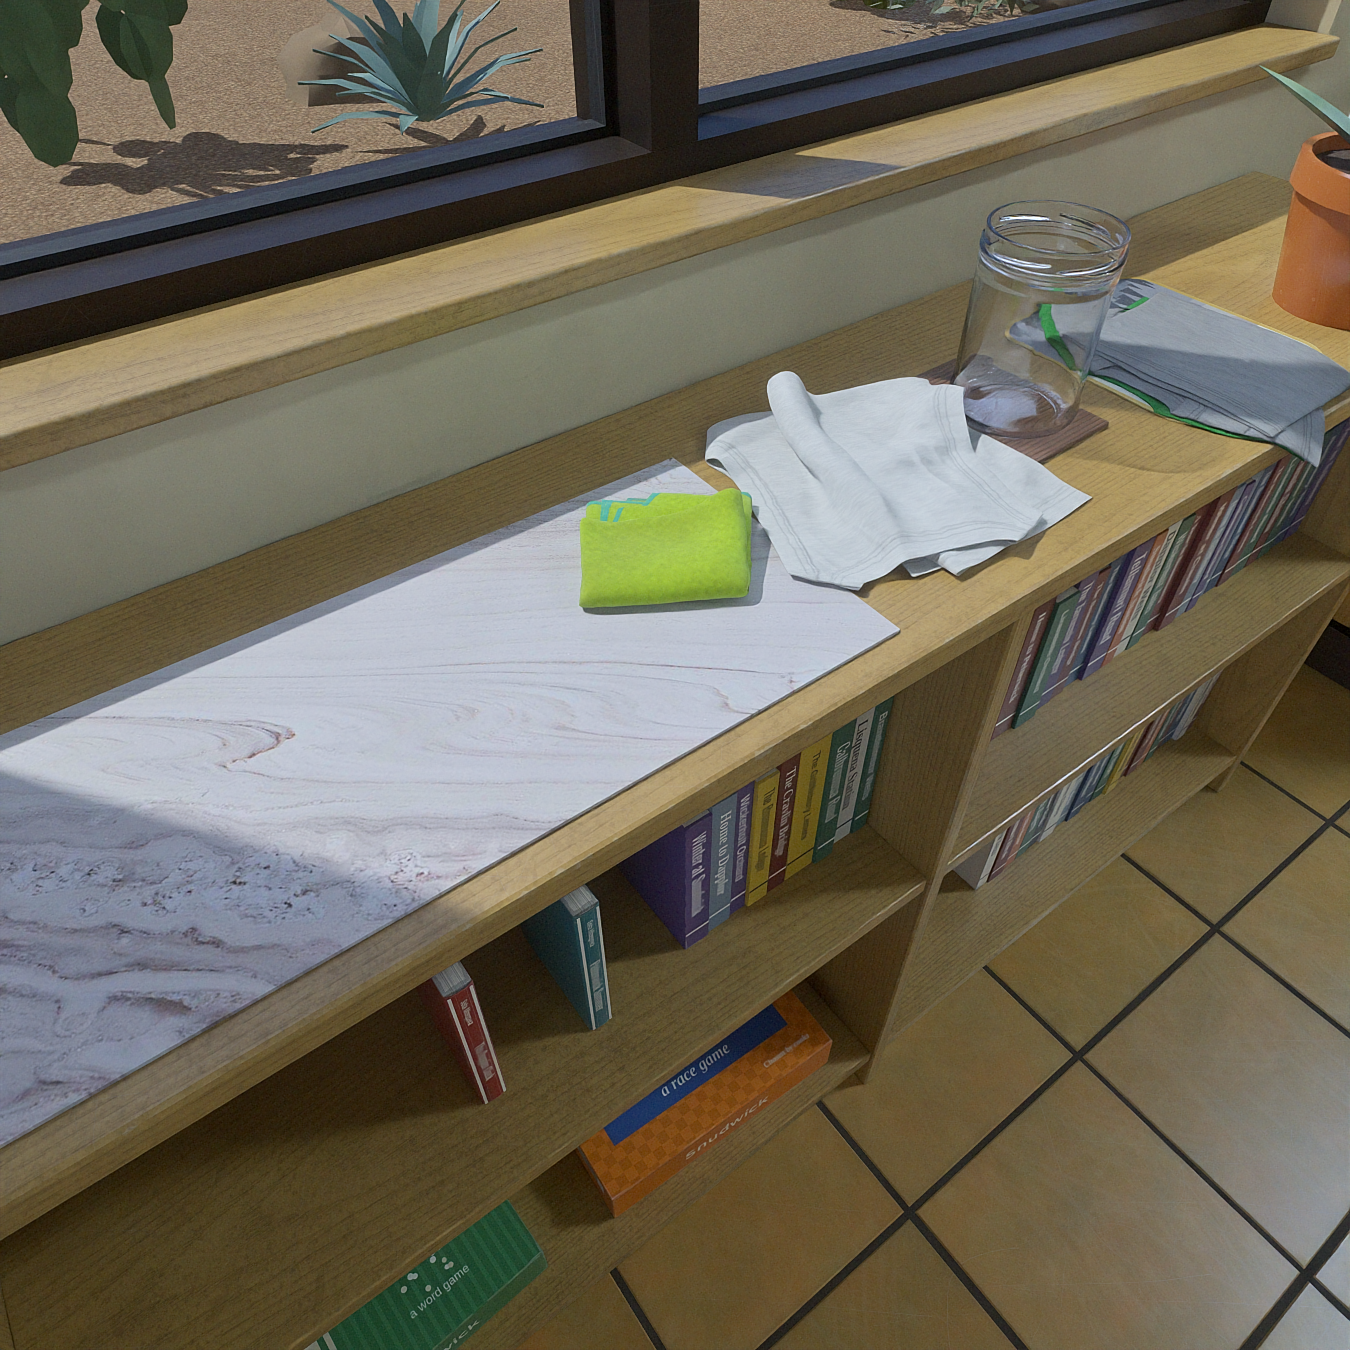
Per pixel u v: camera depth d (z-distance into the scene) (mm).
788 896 898
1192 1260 1106
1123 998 1326
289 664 581
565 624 605
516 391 719
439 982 648
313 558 655
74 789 516
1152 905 1426
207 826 499
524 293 656
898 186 807
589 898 692
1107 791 1449
